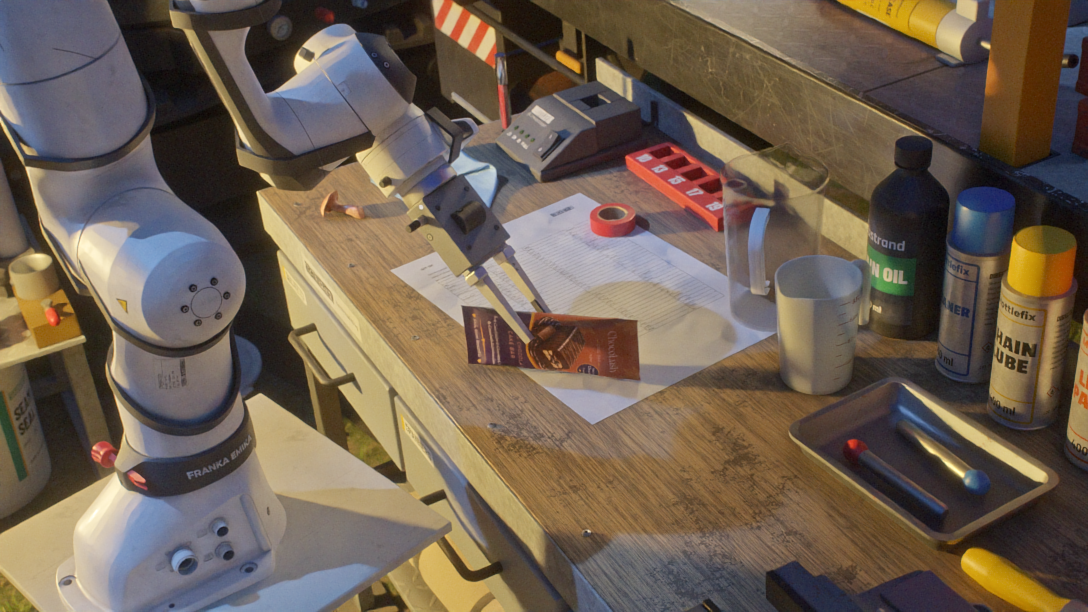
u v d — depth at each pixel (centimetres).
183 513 132.8
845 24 184.8
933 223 147.8
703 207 180.4
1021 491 133.2
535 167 194.5
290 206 194.7
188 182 337.9
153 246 115.9
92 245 120.1
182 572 133.2
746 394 149.8
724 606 124.3
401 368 161.3
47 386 297.5
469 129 155.3
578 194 190.4
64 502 150.0
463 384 155.8
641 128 199.0
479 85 282.4
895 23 178.3
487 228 153.0
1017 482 133.8
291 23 322.1
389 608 239.8
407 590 205.6
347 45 140.5
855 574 126.3
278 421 158.6
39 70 109.1
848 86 166.2
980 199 139.8
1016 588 120.1
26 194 320.9
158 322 116.2
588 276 172.5
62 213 121.9
